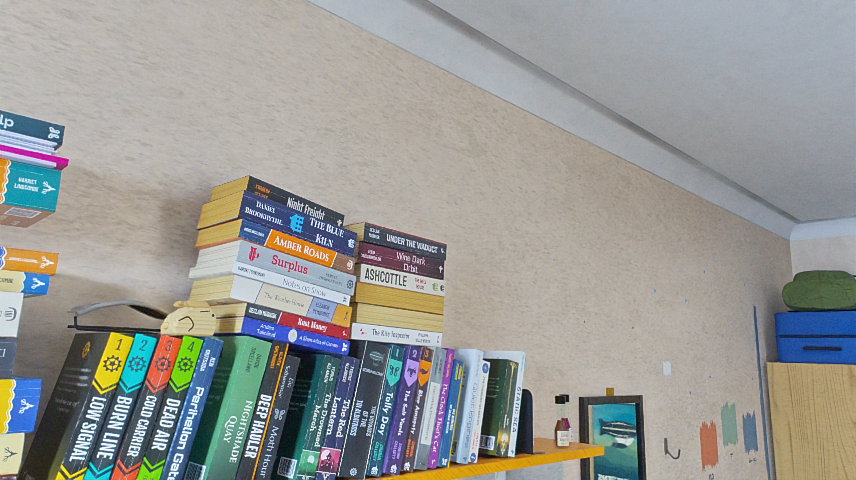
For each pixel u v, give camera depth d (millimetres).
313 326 891
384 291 1009
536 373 1519
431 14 1315
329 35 1182
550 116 1696
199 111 975
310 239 903
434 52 1380
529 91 1614
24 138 658
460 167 1409
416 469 1011
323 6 1174
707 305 2327
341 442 892
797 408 2535
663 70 1553
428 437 1012
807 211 2893
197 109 973
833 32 1366
